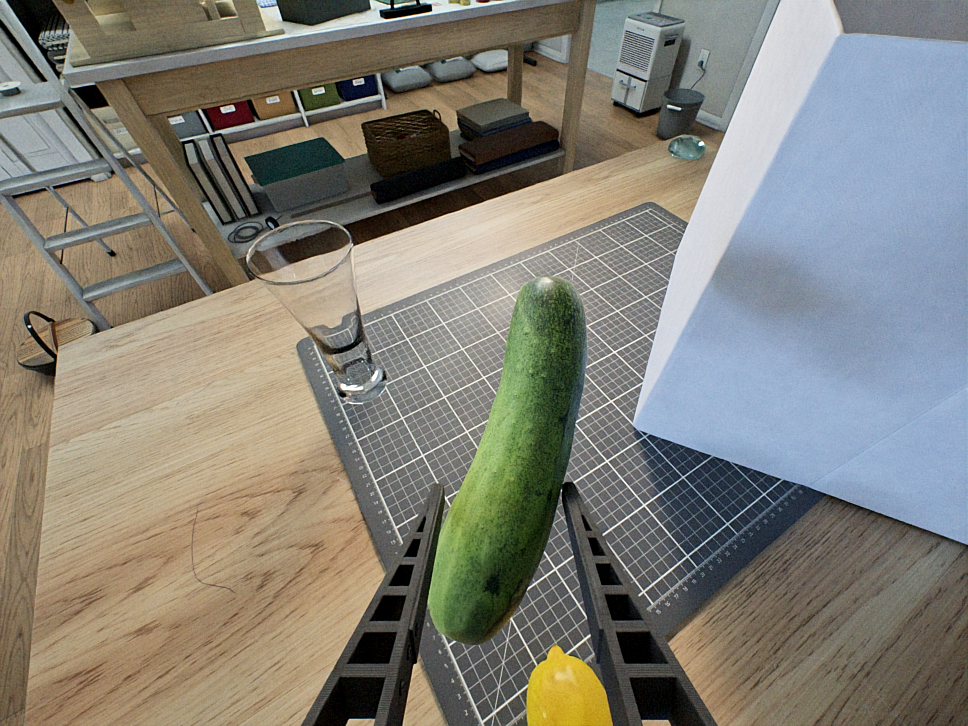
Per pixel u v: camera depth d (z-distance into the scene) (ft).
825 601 1.040
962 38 1.131
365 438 1.341
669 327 1.234
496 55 12.235
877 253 0.694
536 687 0.830
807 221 0.702
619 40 14.298
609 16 16.408
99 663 0.984
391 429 1.361
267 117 9.587
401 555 0.462
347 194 6.894
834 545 1.123
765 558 1.106
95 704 0.936
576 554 0.486
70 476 1.286
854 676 0.945
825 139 0.613
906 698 0.920
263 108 9.431
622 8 17.211
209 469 1.293
